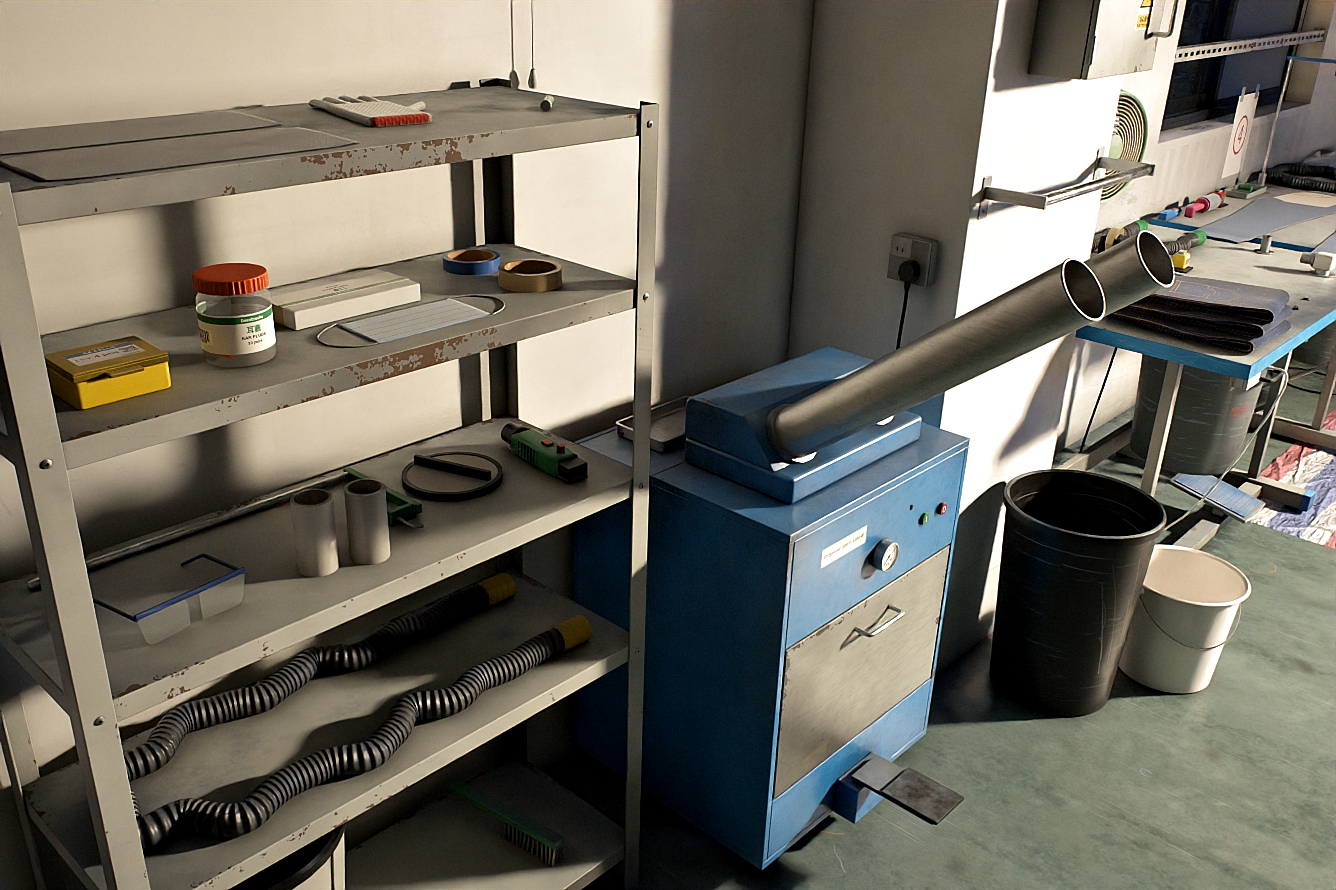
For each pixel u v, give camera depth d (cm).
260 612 140.8
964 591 274.2
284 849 148.6
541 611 198.4
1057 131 237.5
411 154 131.1
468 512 166.0
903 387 174.8
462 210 183.7
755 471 195.6
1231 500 346.1
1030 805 237.0
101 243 144.7
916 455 212.8
